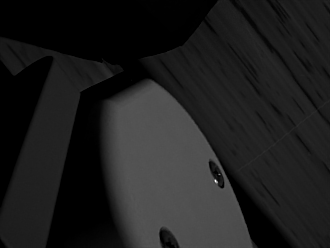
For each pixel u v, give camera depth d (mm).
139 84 111
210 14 179
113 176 90
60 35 168
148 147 101
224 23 180
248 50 182
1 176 56
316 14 187
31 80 76
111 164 90
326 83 188
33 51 166
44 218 56
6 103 72
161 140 107
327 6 188
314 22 187
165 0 122
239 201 190
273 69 184
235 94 181
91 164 91
